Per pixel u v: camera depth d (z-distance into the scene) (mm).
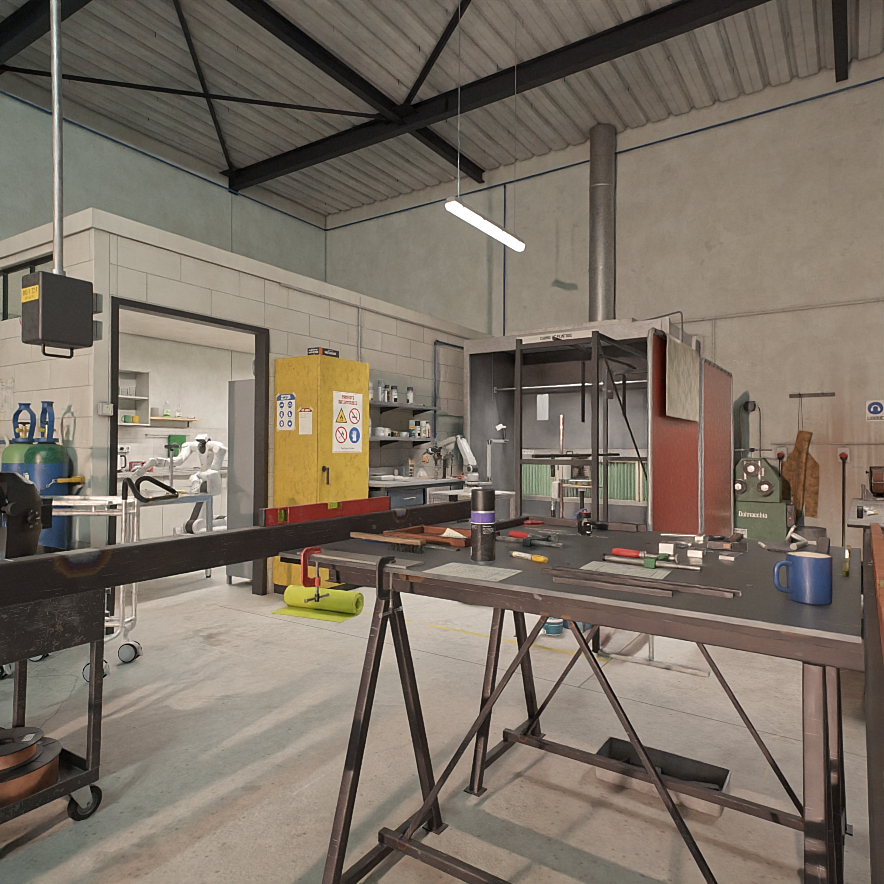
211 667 3433
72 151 7166
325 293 5674
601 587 1393
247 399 5384
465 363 7103
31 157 6822
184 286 4514
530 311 8363
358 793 2194
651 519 3500
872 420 6276
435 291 9231
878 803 480
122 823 2041
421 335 6960
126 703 2969
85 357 4029
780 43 6122
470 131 7712
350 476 5196
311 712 2850
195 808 2115
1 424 4656
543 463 3892
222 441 8748
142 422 7618
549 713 2848
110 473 4051
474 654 3641
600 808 2115
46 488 3864
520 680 3243
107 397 4051
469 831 1984
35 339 2332
